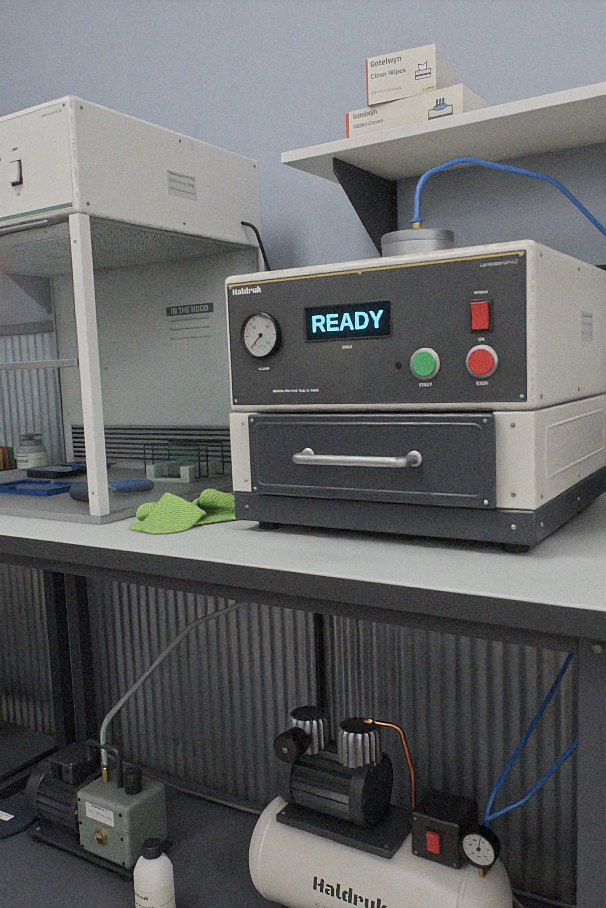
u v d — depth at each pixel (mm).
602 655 745
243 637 1814
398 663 1602
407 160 1355
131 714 2050
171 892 1345
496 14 1363
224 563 944
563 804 1445
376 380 966
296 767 1276
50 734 2250
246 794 1869
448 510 935
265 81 1629
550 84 1329
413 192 1484
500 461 894
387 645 1606
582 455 1071
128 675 2038
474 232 1430
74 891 1457
